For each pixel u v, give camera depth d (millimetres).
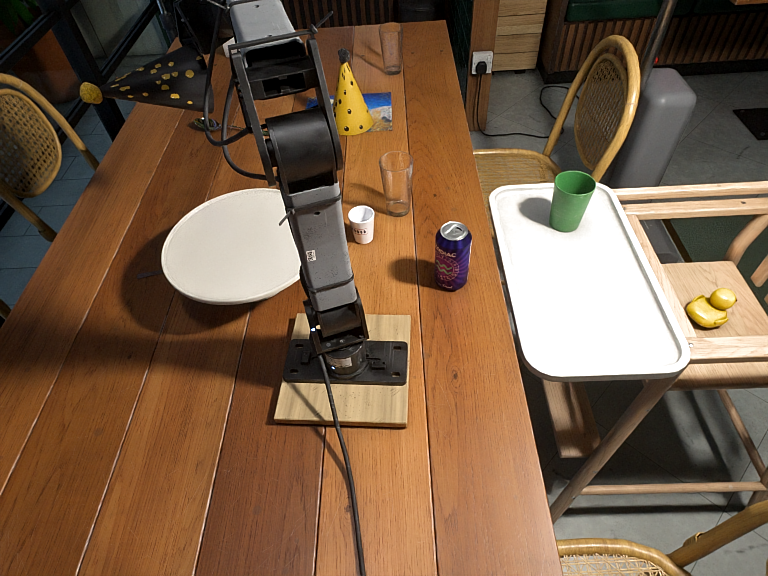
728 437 1444
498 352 798
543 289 893
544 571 597
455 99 1305
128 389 794
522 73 2879
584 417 1176
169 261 845
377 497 664
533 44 2744
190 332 861
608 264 922
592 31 2531
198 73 783
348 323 681
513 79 2842
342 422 721
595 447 1128
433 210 1028
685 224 2006
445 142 1182
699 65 2709
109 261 987
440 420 729
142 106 1379
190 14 707
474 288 887
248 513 660
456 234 806
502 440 704
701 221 2011
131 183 1151
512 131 2508
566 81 2772
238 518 657
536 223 1004
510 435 708
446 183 1083
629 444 1447
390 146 1185
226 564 622
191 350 836
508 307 1794
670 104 1436
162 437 737
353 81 1167
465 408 739
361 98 1199
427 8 2677
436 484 670
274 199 936
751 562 1239
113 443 736
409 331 812
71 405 782
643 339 813
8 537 659
